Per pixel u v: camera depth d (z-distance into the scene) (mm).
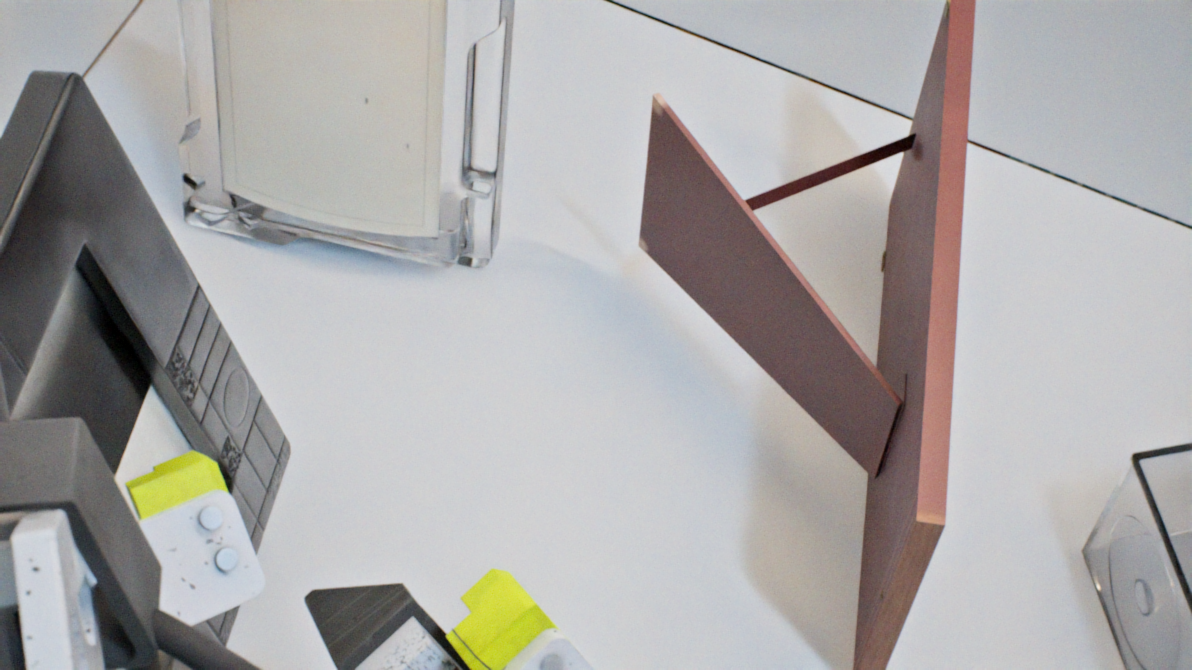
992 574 807
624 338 855
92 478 385
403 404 834
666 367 848
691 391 843
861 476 826
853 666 783
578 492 817
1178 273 883
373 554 799
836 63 913
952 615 797
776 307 765
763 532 812
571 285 867
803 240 884
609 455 826
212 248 868
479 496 814
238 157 830
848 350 734
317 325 851
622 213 887
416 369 843
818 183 807
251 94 803
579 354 850
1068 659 790
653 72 927
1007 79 875
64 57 890
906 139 810
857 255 881
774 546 809
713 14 924
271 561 796
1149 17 814
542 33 936
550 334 854
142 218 685
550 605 792
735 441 832
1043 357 859
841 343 736
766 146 908
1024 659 789
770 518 815
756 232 746
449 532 806
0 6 827
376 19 762
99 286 672
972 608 799
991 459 833
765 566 804
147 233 689
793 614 794
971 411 844
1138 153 875
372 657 534
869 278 875
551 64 927
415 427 829
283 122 807
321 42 774
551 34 936
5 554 365
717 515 814
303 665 775
